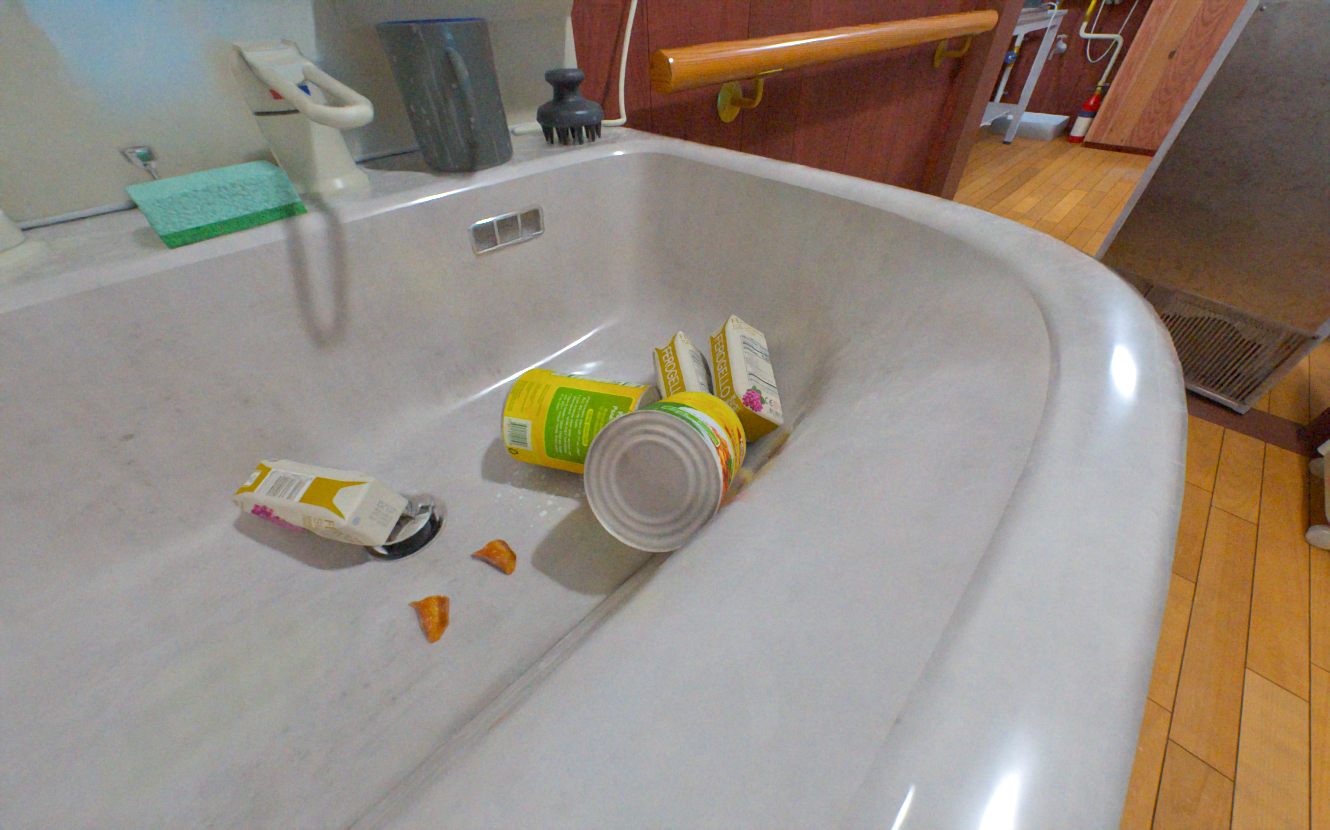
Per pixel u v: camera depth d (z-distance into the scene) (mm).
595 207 455
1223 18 2553
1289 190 1026
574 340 490
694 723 121
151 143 330
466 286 401
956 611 114
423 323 388
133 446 294
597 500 256
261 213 301
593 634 178
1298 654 797
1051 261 237
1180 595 878
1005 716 91
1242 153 1064
